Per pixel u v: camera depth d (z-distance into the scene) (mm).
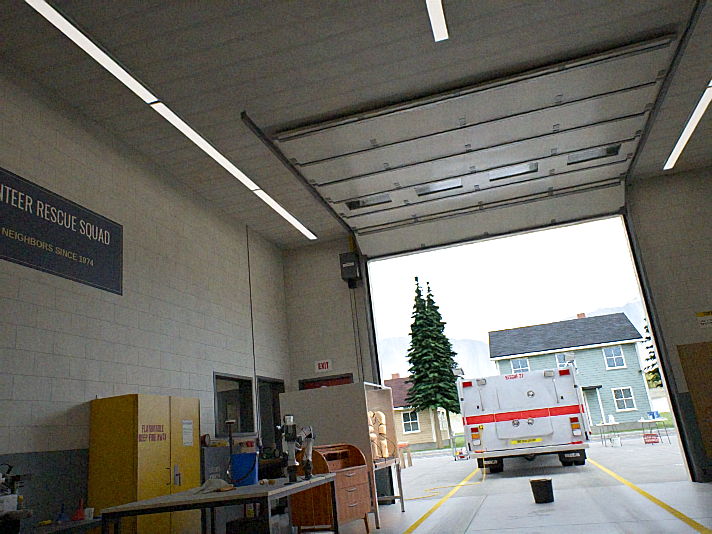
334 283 10780
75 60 5478
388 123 6917
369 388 10127
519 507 7648
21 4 4789
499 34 5749
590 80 6510
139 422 5449
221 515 6584
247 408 8893
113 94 6023
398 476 8511
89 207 6096
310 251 11071
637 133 7843
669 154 8832
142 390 6400
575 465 13533
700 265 9205
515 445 12295
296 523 6331
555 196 9485
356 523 7772
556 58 6235
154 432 5638
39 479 4912
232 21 5189
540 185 9206
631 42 6122
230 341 8561
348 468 6640
